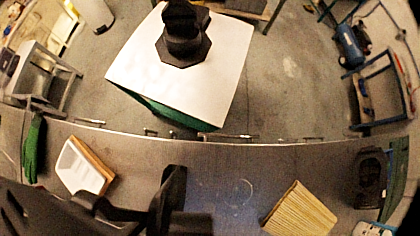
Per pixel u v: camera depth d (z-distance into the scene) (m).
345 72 1.198
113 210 0.065
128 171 0.222
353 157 0.191
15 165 0.222
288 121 1.098
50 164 0.224
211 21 0.514
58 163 0.180
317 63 1.238
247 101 1.162
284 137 1.066
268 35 1.339
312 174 0.199
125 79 0.464
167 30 0.393
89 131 0.242
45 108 0.888
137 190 0.213
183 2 0.293
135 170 0.222
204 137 0.341
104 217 0.058
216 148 0.227
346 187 0.174
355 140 0.202
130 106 1.196
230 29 0.500
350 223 0.132
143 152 0.230
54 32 1.144
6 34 0.502
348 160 0.192
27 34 0.742
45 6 0.844
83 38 1.478
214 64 0.462
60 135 0.242
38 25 0.854
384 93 0.612
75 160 0.206
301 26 1.390
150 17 0.537
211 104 0.429
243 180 0.210
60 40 1.292
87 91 1.261
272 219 0.177
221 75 0.451
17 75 0.535
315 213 0.166
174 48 0.425
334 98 1.120
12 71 0.525
